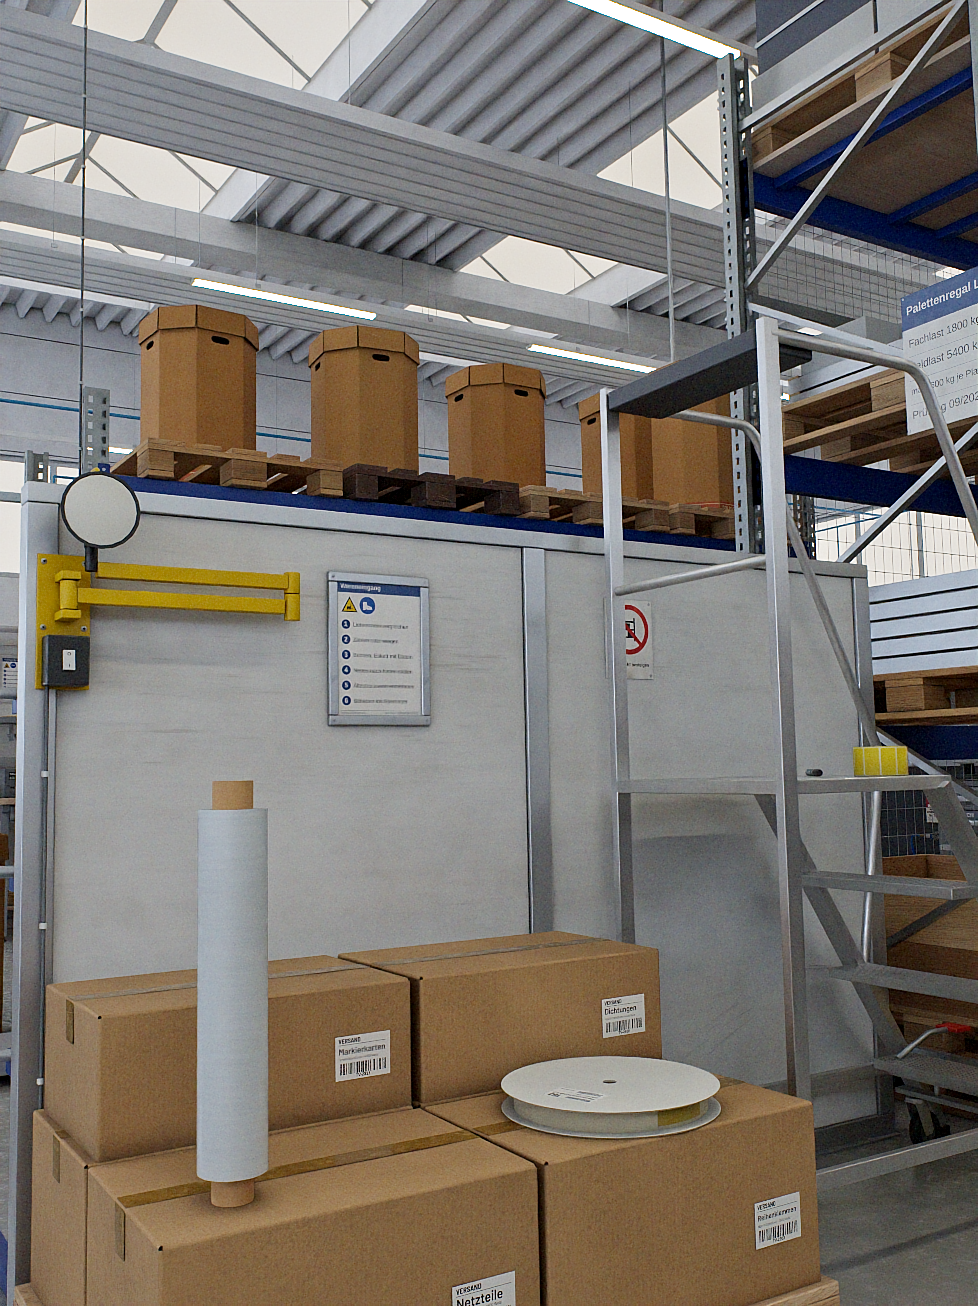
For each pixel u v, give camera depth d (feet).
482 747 9.339
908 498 12.068
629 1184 6.325
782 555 8.205
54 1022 7.050
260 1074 5.603
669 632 10.411
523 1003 7.605
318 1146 6.410
